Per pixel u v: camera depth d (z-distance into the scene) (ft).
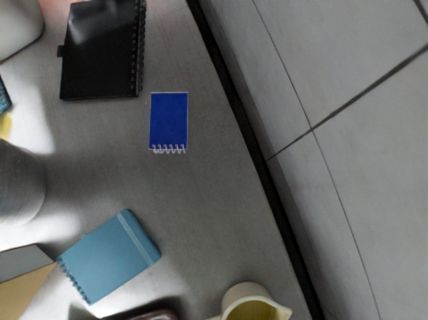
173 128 1.552
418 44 0.435
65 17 1.652
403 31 0.456
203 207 1.530
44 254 1.479
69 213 1.524
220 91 1.597
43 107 1.589
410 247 0.662
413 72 0.473
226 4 1.470
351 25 0.595
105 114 1.583
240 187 1.541
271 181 2.003
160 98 1.576
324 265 1.489
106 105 1.589
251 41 1.325
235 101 2.123
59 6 1.662
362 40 0.580
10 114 1.585
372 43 0.553
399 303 0.791
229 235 1.514
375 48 0.550
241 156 1.559
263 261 1.499
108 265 1.457
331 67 0.751
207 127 1.575
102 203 1.530
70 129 1.574
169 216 1.524
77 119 1.580
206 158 1.557
